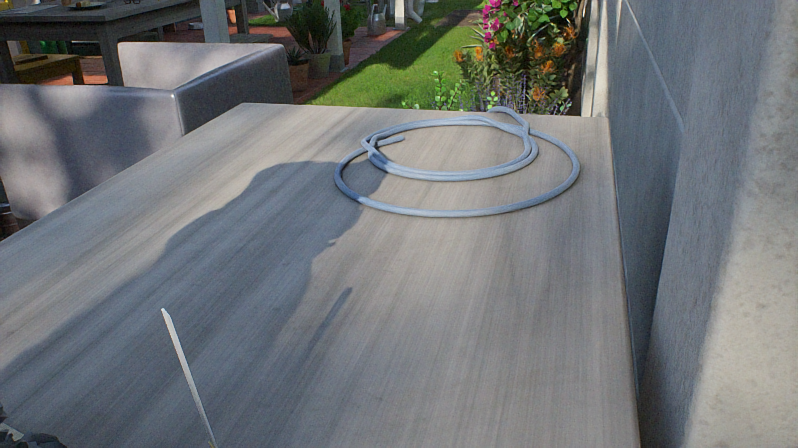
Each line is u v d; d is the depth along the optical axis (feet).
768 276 0.731
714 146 0.840
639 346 2.431
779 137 0.664
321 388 0.962
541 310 1.129
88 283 1.268
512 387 0.949
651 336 1.233
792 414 0.798
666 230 2.046
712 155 0.848
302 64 15.147
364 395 0.945
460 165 1.790
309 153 1.924
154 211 1.576
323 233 1.434
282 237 1.423
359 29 22.886
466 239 1.384
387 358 1.022
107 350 1.065
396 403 0.927
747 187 0.702
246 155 1.928
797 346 0.757
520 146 1.917
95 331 1.116
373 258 1.322
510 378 0.968
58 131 5.902
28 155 6.129
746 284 0.742
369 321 1.117
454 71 16.080
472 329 1.085
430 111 2.287
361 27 23.287
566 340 1.048
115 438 0.880
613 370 0.976
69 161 6.015
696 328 0.854
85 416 0.922
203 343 1.075
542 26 13.546
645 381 1.256
